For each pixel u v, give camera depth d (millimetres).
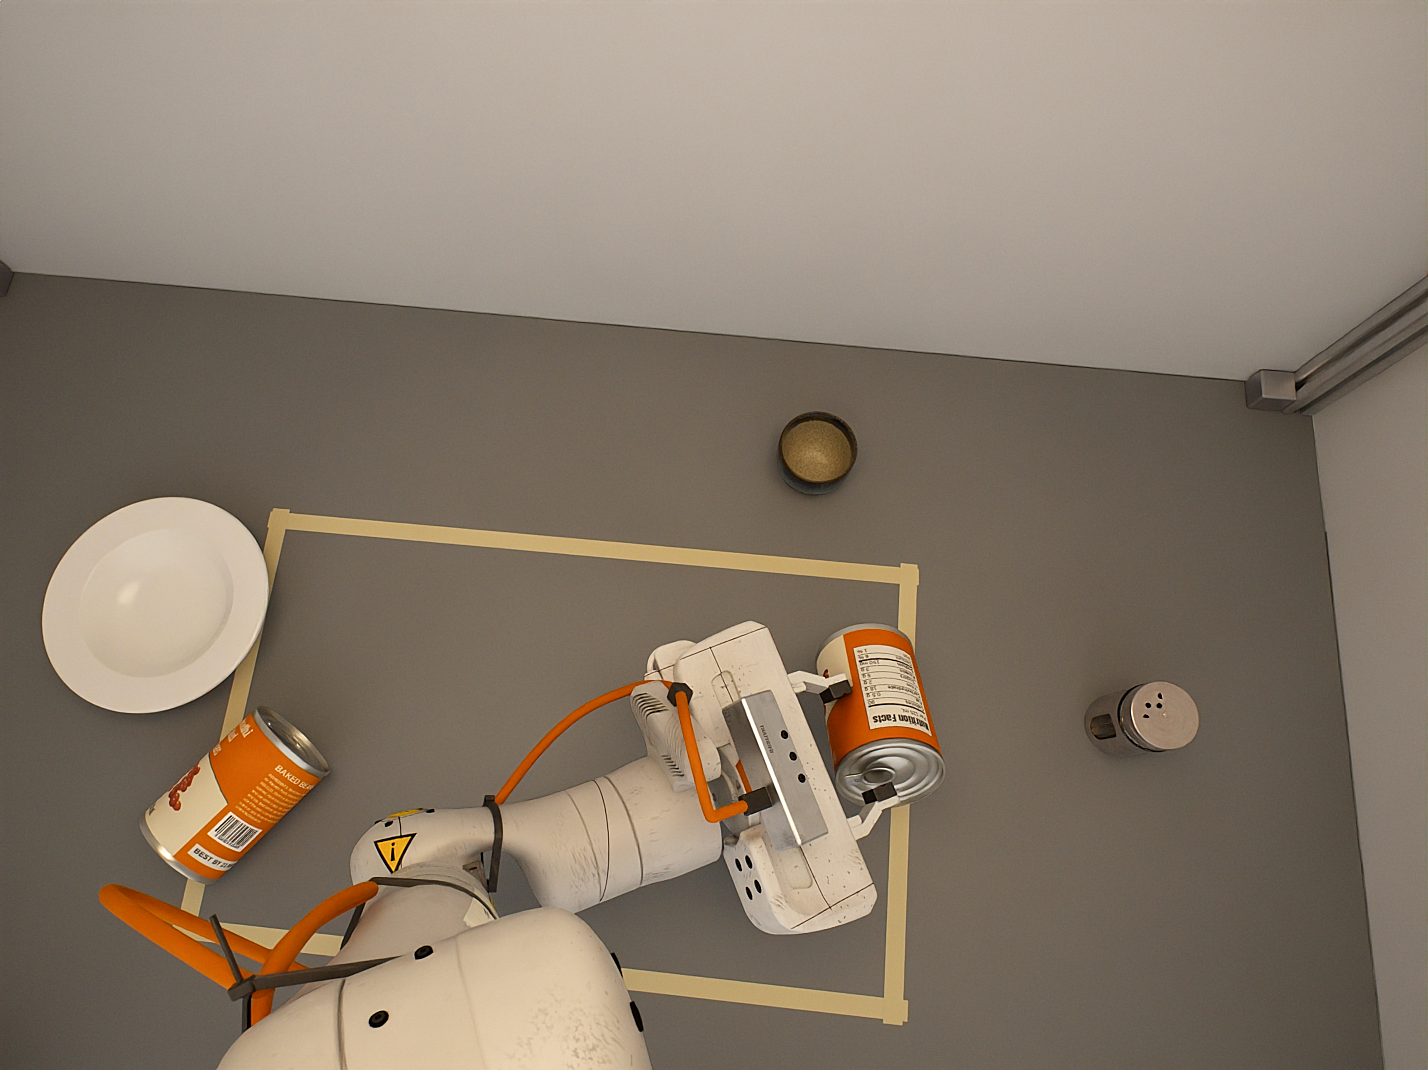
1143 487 851
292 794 717
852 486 848
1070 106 582
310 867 749
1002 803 769
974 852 757
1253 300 759
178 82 637
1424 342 739
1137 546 834
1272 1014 725
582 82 602
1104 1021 722
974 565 828
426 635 805
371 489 843
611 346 888
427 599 814
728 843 621
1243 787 774
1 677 791
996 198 671
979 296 791
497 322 894
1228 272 727
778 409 870
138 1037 713
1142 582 825
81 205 788
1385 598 760
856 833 626
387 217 763
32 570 819
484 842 537
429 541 829
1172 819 766
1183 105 573
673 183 689
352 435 859
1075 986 729
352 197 742
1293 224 667
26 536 828
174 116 670
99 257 867
